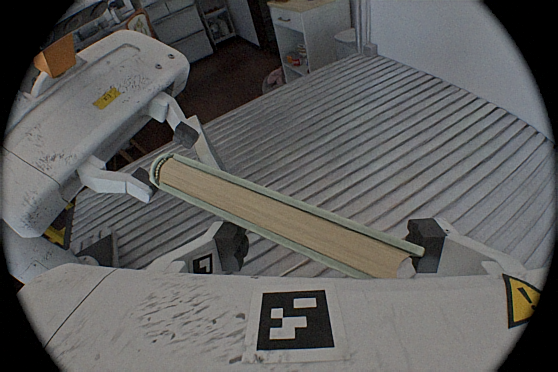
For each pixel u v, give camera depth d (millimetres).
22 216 111
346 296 55
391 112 638
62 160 133
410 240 103
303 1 1306
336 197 510
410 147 547
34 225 123
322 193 523
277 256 456
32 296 60
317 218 99
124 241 569
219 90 2562
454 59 613
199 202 112
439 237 86
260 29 2845
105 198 695
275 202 106
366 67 817
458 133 547
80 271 72
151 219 599
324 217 96
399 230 432
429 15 603
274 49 2961
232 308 55
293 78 1916
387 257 89
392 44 780
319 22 1311
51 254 381
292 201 100
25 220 113
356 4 767
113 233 573
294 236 100
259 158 642
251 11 2664
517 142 483
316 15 1276
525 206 405
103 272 72
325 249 96
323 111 715
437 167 496
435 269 92
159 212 602
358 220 464
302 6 1233
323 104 738
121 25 2630
